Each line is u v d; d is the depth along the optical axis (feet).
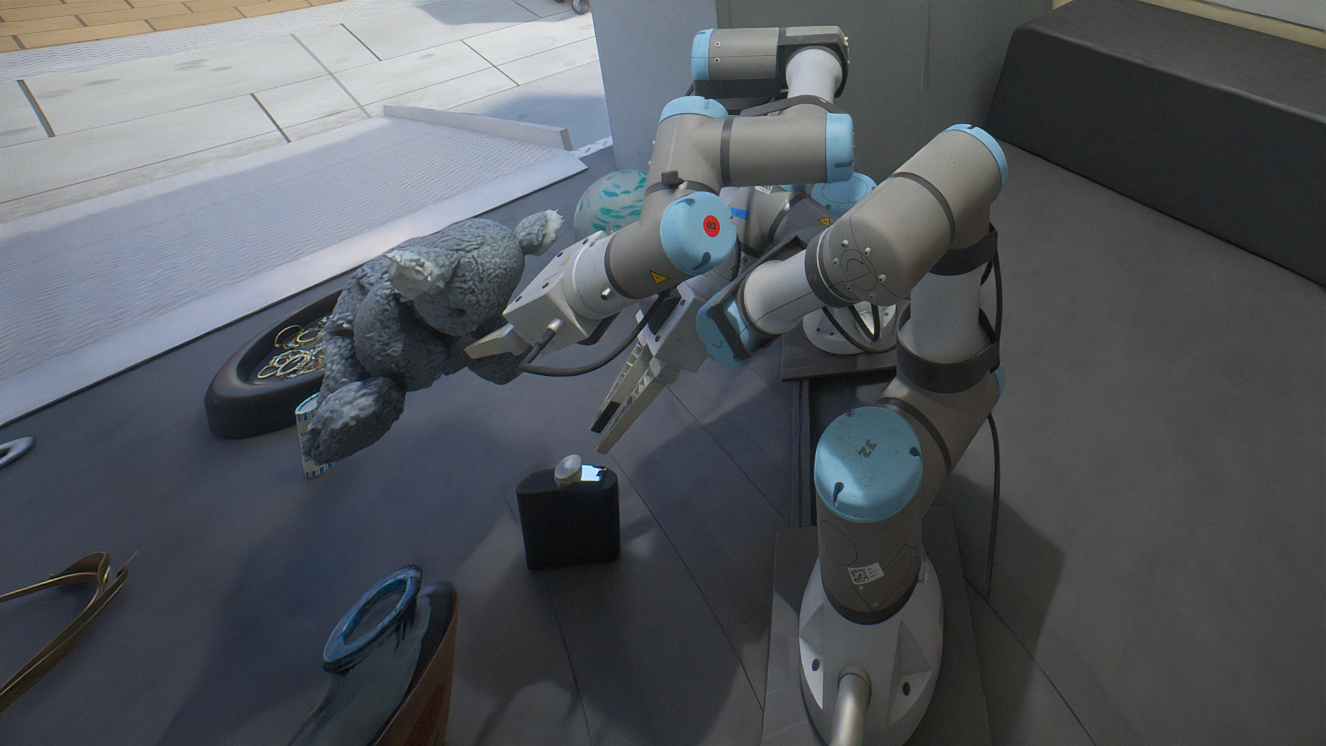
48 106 9.918
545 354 2.242
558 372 1.995
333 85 10.058
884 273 1.789
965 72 4.858
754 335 2.225
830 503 1.988
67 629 2.745
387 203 4.693
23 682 2.708
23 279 5.400
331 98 9.723
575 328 2.154
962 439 2.264
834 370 3.156
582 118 9.150
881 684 2.094
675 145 2.185
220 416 3.170
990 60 5.041
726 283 2.589
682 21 3.565
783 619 2.343
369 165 6.119
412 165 5.679
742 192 2.669
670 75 3.805
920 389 2.266
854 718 2.027
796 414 2.984
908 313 2.452
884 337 3.303
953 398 2.254
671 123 2.242
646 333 2.567
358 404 2.331
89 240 6.064
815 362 3.195
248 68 10.615
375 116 9.261
